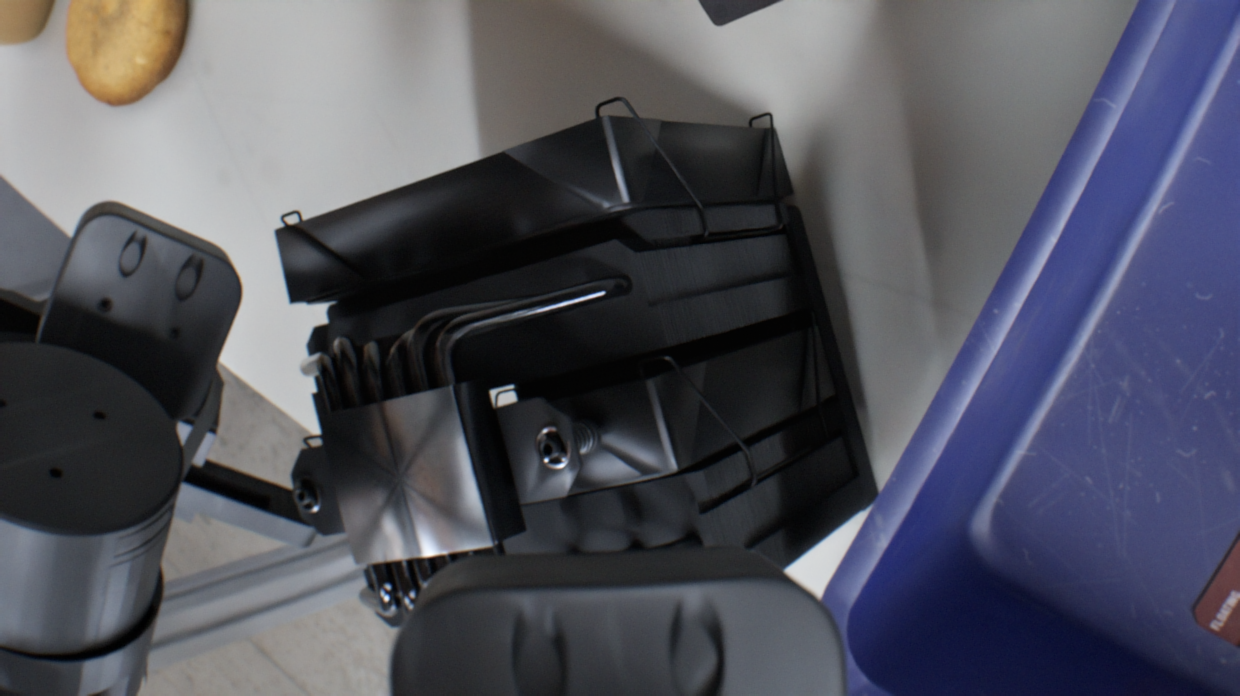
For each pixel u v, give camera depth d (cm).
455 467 30.8
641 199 35.1
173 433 27.2
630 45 49.0
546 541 34.4
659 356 32.9
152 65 57.6
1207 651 37.9
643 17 48.9
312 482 33.7
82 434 25.7
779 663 12.4
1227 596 37.9
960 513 40.0
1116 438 40.1
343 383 33.1
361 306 39.6
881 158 44.8
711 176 40.1
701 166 39.7
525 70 50.7
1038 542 40.6
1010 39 43.5
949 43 44.3
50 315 29.9
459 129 51.6
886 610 34.6
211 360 31.7
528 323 35.4
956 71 44.1
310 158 54.5
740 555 14.2
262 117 55.8
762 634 12.5
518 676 12.2
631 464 32.1
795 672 12.4
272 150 55.4
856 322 44.4
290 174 54.8
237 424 163.2
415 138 52.4
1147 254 40.5
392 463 31.5
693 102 47.8
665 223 36.1
